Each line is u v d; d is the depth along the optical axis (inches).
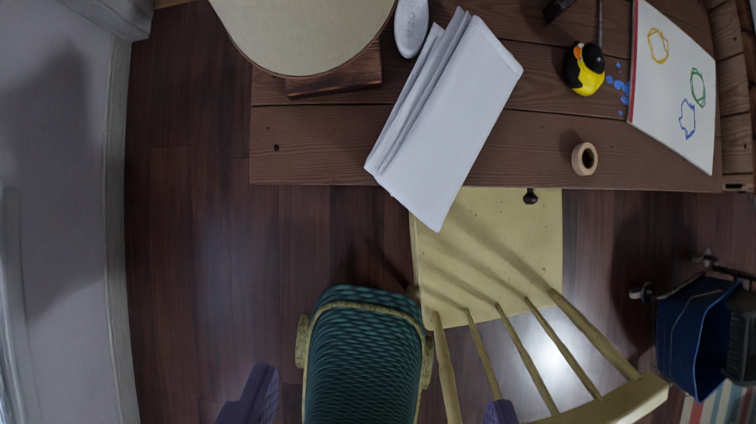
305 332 47.31
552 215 33.97
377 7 12.08
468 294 34.26
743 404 49.37
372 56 21.57
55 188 37.28
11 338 26.21
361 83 21.63
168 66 52.95
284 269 52.50
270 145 23.12
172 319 53.10
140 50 53.12
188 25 52.82
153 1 52.88
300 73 13.43
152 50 53.04
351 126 22.97
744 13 18.72
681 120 21.87
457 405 22.78
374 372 37.26
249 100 52.55
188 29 52.83
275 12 9.49
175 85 52.92
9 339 25.84
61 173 38.47
